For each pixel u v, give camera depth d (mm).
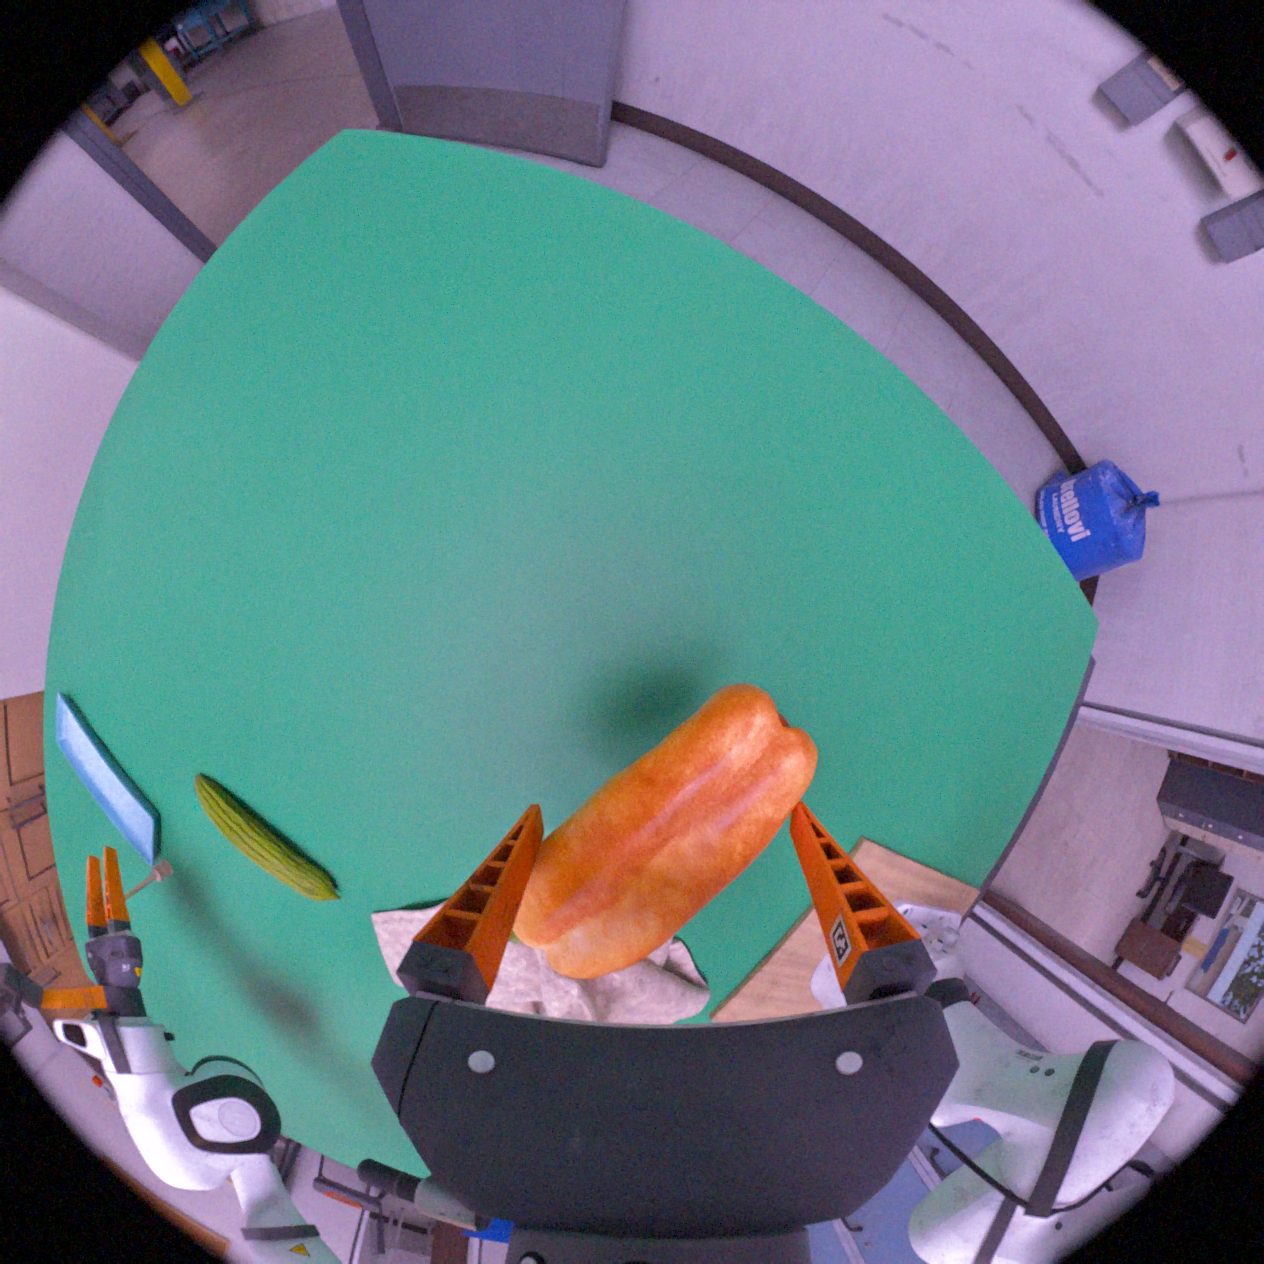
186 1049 259
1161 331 486
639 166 988
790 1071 54
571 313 312
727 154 968
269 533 289
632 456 326
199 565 277
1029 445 1232
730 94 707
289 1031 300
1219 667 562
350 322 285
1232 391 360
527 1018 71
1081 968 624
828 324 341
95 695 252
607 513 326
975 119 398
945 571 369
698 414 331
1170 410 646
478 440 310
